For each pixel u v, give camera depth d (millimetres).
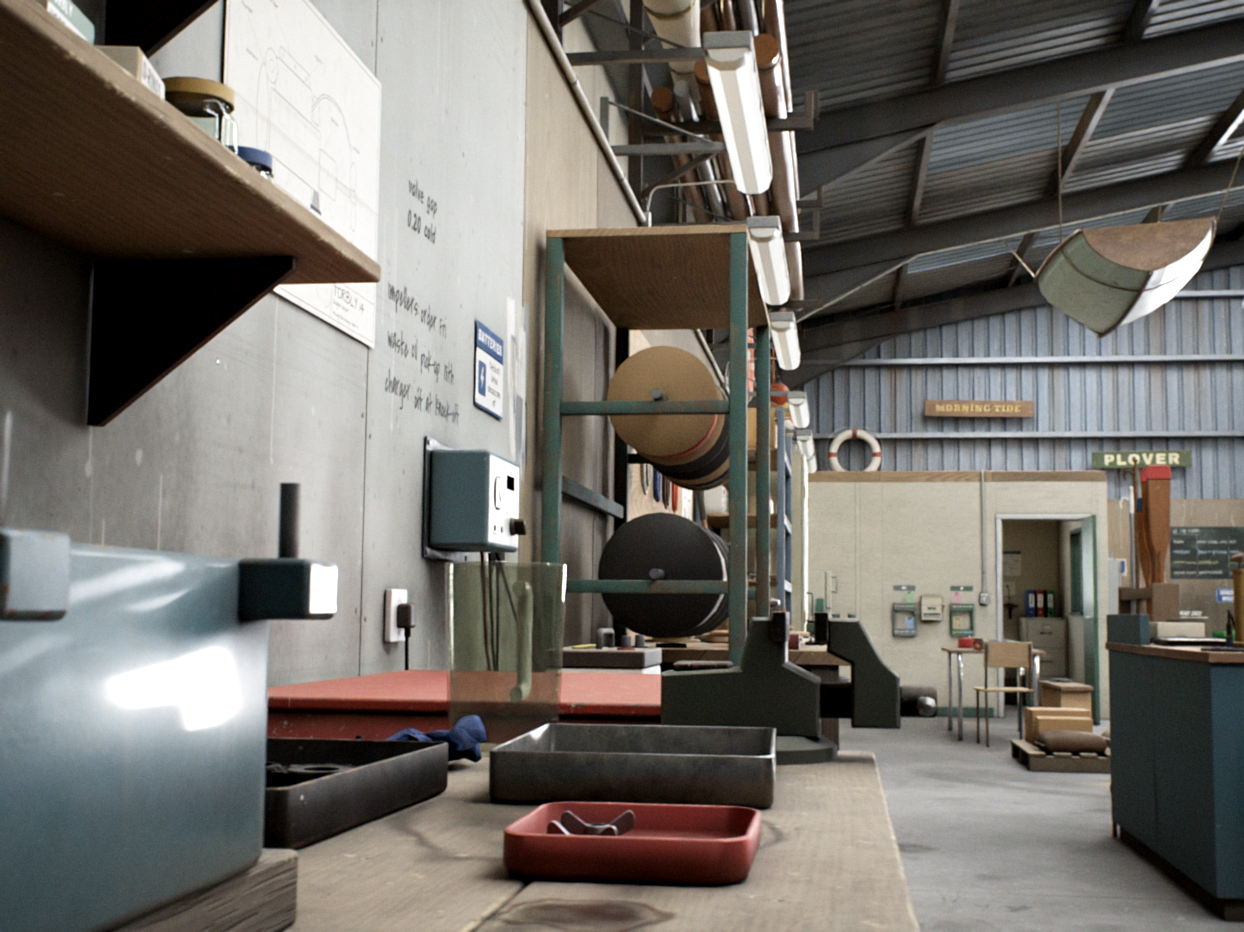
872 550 15716
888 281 17692
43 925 409
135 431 1557
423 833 874
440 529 2639
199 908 520
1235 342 18319
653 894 688
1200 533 17941
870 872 754
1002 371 18715
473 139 3005
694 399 3649
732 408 3523
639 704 1548
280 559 543
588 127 4385
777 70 5230
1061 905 5354
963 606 15460
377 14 2383
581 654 2580
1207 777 5213
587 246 3711
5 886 390
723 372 10863
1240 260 18265
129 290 1455
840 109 10916
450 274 2823
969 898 5468
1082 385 18559
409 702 1581
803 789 1111
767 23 6312
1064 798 8544
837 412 18931
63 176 1179
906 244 14770
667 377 3664
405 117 2533
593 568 4449
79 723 428
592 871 714
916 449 18747
